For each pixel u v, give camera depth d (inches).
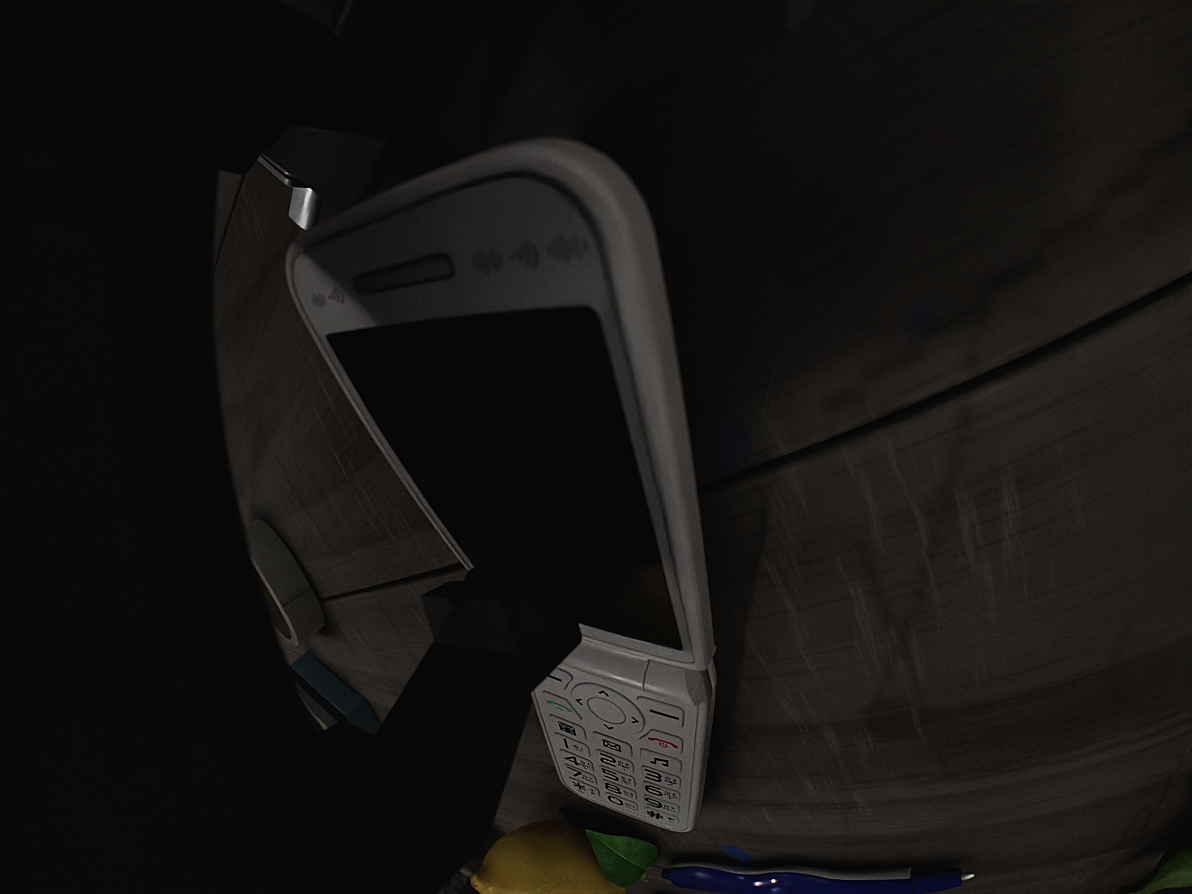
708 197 2.60
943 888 3.05
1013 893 3.04
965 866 3.29
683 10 2.18
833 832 4.05
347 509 6.13
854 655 3.16
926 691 2.94
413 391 2.13
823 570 3.06
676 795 4.14
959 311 2.14
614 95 2.59
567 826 6.29
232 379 7.19
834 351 2.58
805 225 2.40
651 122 2.57
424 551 5.41
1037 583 2.29
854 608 3.04
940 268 2.12
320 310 2.02
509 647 2.07
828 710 3.46
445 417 2.16
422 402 2.16
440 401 2.09
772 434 2.94
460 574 5.18
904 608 2.85
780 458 3.15
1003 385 2.13
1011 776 2.71
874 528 2.79
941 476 2.47
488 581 2.58
